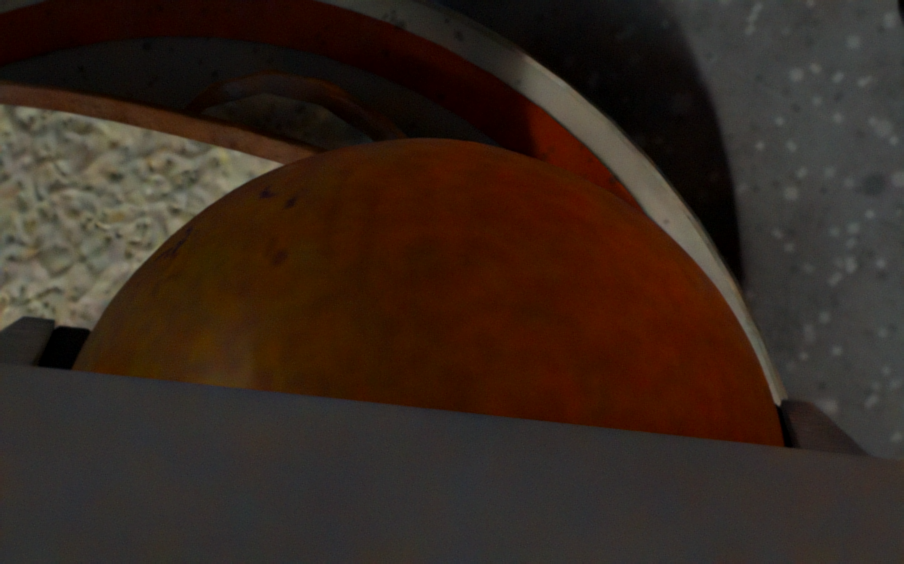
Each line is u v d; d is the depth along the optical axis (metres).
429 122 0.269
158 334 0.077
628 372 0.073
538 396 0.071
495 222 0.076
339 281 0.074
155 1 0.276
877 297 0.275
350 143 0.253
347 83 0.271
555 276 0.074
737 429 0.076
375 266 0.074
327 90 0.255
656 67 0.284
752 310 0.277
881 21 0.280
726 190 0.280
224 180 0.242
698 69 0.283
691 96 0.283
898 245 0.276
